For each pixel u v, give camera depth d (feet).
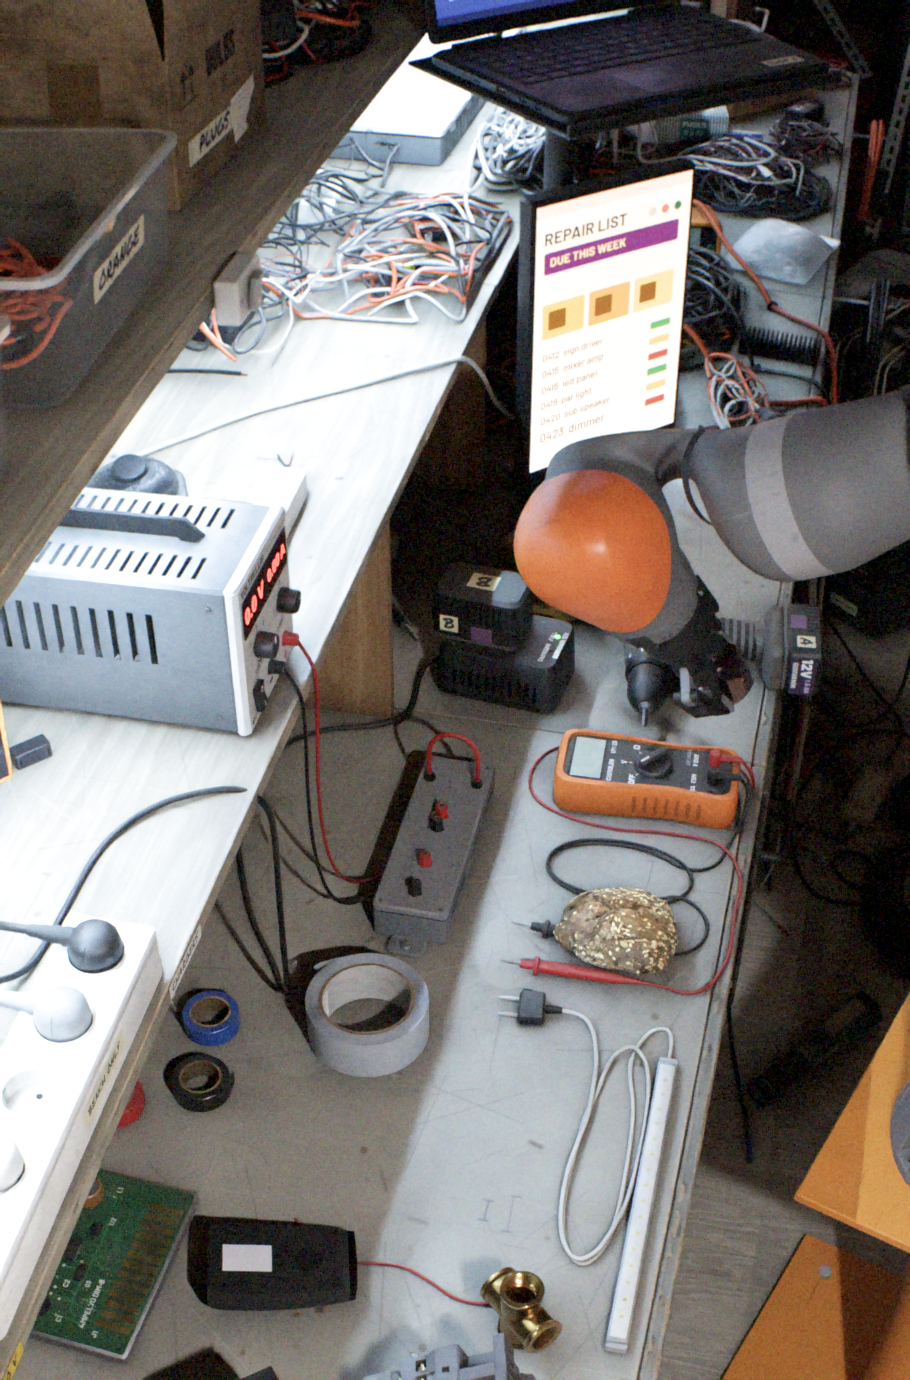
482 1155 5.151
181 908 4.422
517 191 7.167
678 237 6.349
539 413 6.583
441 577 6.221
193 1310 4.829
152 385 4.087
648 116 5.291
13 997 3.969
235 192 4.716
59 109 4.454
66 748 4.817
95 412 3.914
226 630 4.540
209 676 4.672
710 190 9.427
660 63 5.498
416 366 6.090
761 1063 8.727
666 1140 5.177
